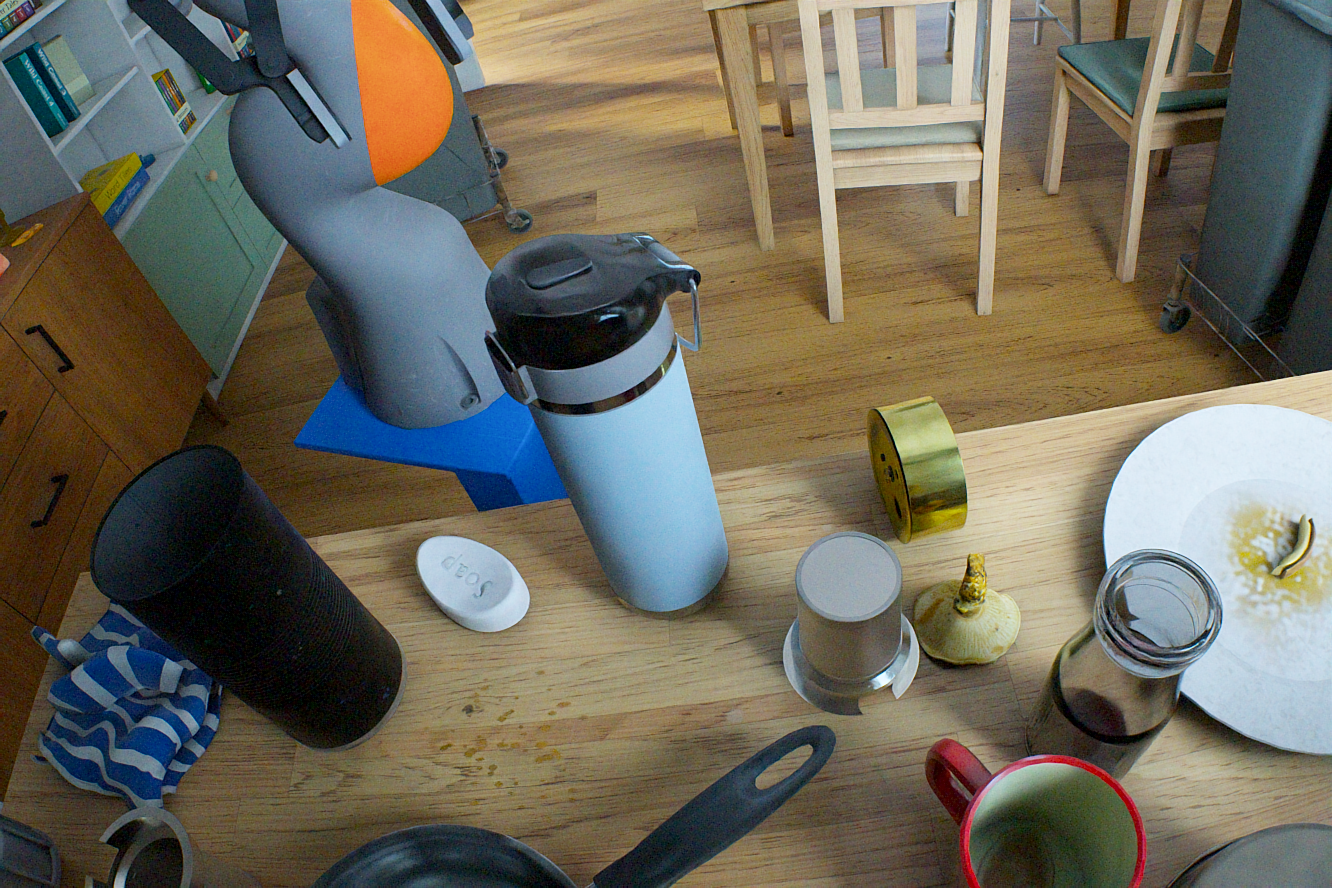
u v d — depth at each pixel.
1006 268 2.017
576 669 0.518
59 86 1.718
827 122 1.620
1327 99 1.088
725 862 0.422
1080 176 2.218
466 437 0.961
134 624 0.606
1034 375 1.773
